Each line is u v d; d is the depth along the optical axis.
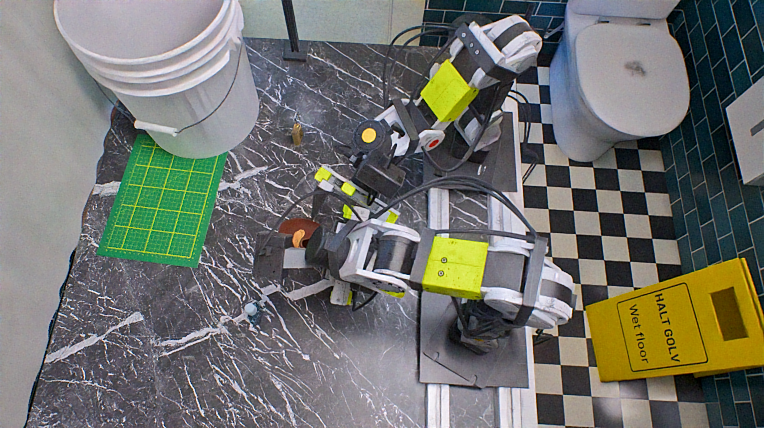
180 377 0.971
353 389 0.968
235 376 0.973
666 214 1.988
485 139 1.008
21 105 0.883
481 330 0.752
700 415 1.709
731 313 1.406
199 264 1.056
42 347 0.976
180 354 0.987
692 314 1.417
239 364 0.982
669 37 1.744
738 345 1.284
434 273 0.634
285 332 1.006
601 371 1.742
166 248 1.065
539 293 0.591
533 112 2.157
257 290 1.037
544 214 1.979
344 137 1.176
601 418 1.701
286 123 1.188
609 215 1.982
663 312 1.511
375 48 1.275
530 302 0.581
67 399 0.953
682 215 1.917
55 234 0.997
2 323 0.868
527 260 0.627
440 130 0.866
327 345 0.998
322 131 1.182
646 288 1.579
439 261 0.639
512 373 0.939
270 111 1.200
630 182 2.038
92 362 0.979
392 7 1.748
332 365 0.984
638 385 1.743
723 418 1.628
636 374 1.595
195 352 0.989
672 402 1.724
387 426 0.944
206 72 0.908
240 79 1.022
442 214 1.064
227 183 1.127
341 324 1.014
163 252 1.062
